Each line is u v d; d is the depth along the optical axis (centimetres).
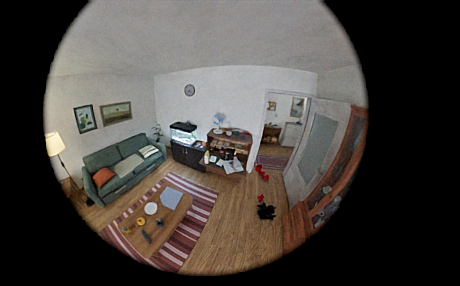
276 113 299.8
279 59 97.4
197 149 190.3
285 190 123.8
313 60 64.8
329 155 53.2
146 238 37.5
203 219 96.5
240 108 175.7
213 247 52.3
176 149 220.4
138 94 220.7
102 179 86.0
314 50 46.9
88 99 105.0
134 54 89.1
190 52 107.8
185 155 211.3
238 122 183.1
